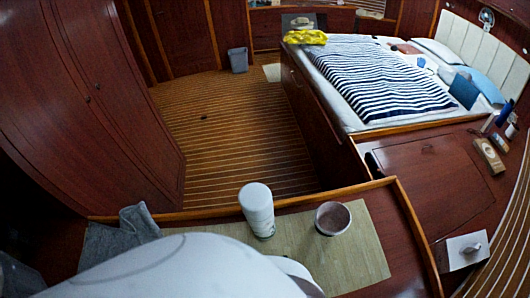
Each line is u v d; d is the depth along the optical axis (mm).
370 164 698
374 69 1091
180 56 2315
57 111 386
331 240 407
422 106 893
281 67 1926
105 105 644
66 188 394
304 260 383
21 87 229
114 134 698
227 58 2475
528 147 601
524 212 294
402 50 1435
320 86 1091
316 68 1217
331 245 400
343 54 1225
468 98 878
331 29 2611
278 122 1825
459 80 915
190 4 1813
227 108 2005
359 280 338
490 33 940
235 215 463
